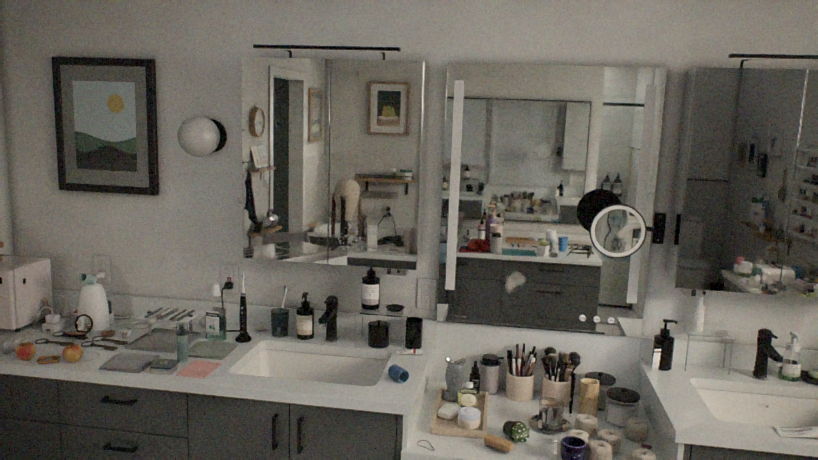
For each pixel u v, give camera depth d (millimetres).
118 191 2621
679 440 1874
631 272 2355
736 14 2197
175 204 2619
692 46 2233
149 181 2594
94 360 2240
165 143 2585
